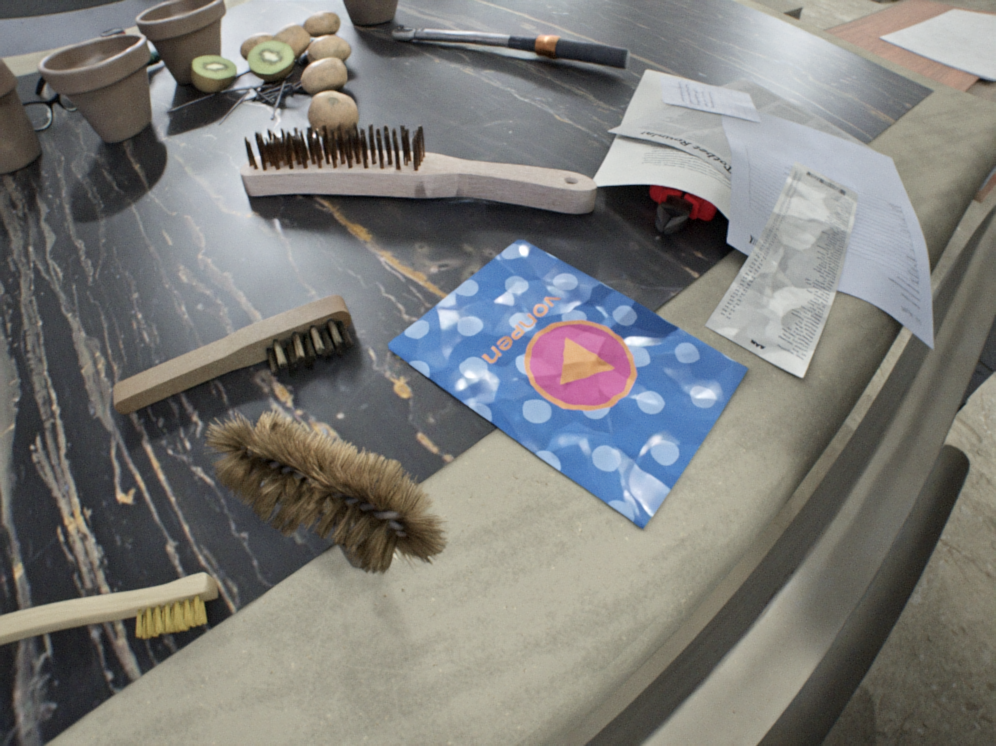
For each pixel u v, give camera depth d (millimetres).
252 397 313
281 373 324
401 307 357
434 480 286
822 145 515
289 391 316
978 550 1115
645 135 471
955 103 667
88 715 199
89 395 309
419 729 210
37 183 477
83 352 331
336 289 366
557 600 249
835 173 481
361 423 304
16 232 423
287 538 262
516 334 343
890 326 381
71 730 195
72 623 216
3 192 468
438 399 315
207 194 440
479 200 426
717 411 312
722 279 381
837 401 334
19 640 215
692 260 390
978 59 1824
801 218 426
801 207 435
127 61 453
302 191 423
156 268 382
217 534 260
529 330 345
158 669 215
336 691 219
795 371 329
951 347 479
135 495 270
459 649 234
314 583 250
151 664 215
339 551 261
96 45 490
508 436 303
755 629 325
